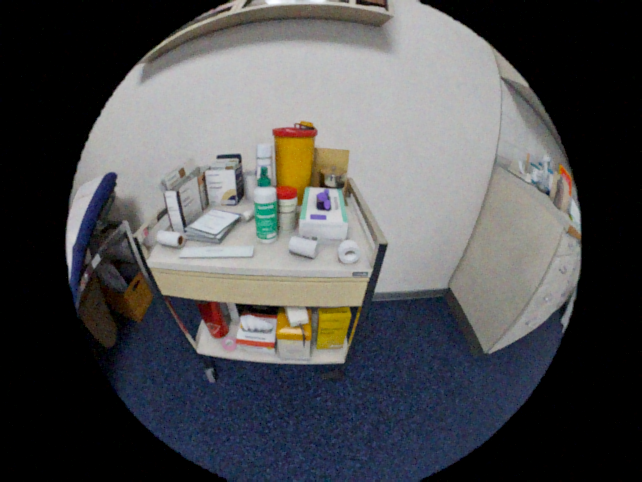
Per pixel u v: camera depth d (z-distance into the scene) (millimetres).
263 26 484
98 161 627
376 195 923
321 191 685
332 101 700
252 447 527
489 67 524
